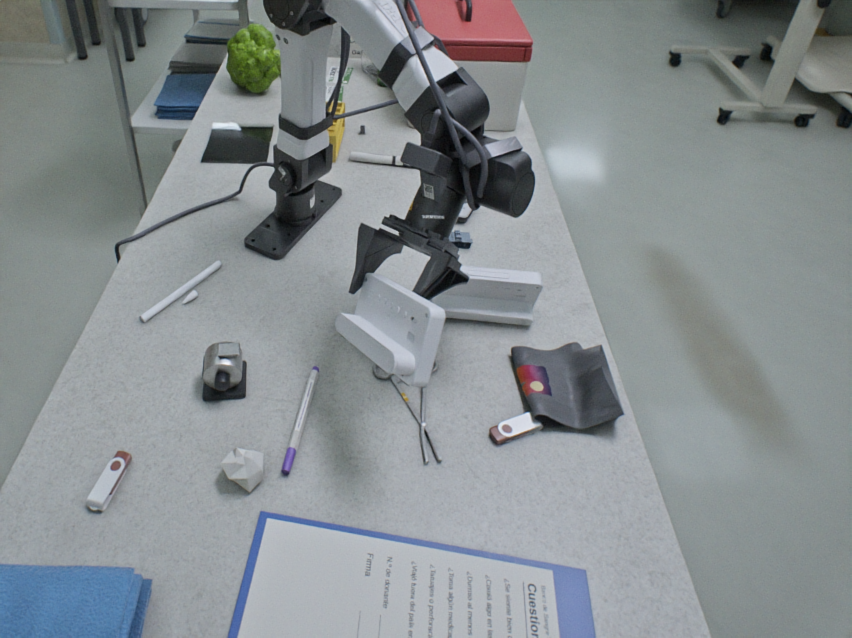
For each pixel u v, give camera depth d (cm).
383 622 57.0
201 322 86.6
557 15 387.9
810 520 138.5
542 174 115.5
